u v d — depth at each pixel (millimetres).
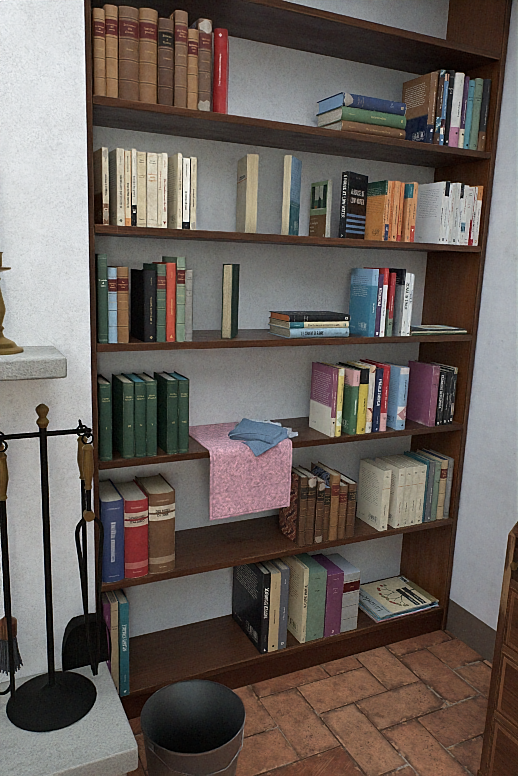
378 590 2436
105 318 1621
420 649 2285
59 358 1247
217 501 1849
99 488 1826
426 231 2092
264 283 2085
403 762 1761
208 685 1674
